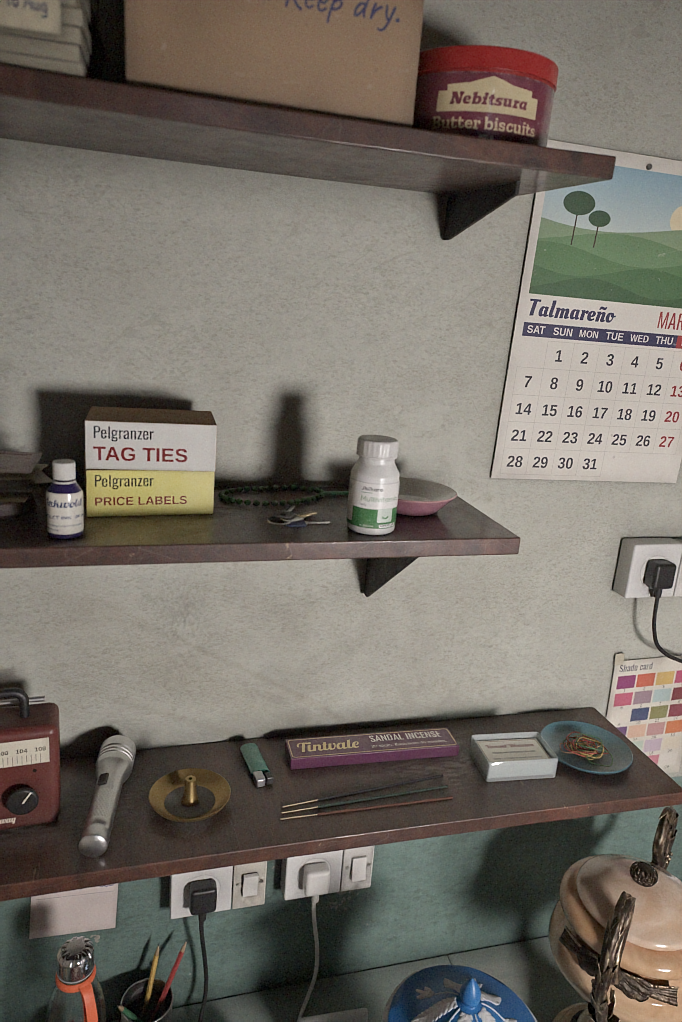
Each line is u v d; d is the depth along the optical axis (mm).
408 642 1089
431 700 1130
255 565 990
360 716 1103
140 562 728
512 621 1129
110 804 870
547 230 964
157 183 831
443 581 1076
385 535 809
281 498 914
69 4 570
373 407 973
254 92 636
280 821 905
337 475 986
